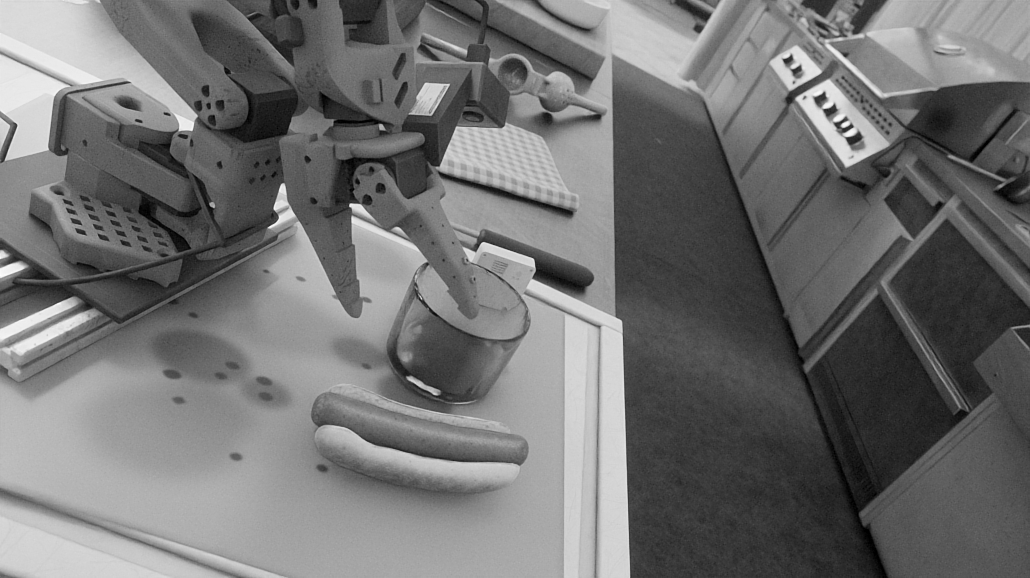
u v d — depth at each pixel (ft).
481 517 1.404
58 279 1.299
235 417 1.335
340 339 1.617
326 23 1.060
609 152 3.724
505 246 2.395
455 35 4.119
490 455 1.397
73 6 2.459
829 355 8.901
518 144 3.209
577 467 1.634
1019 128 8.736
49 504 1.085
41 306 1.340
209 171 1.254
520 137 3.275
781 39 15.442
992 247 7.161
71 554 1.037
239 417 1.339
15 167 1.462
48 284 1.278
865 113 10.256
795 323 9.957
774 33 16.036
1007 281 6.681
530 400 1.742
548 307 2.105
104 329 1.329
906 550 6.549
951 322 7.234
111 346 1.338
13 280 1.288
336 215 1.258
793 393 8.929
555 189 2.909
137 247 1.352
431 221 1.182
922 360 7.253
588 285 2.488
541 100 3.704
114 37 2.419
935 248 7.935
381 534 1.278
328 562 1.195
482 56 1.357
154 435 1.236
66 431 1.174
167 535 1.115
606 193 3.269
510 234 2.568
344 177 1.177
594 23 4.857
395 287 1.856
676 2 33.041
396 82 1.206
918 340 7.435
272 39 2.940
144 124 1.343
